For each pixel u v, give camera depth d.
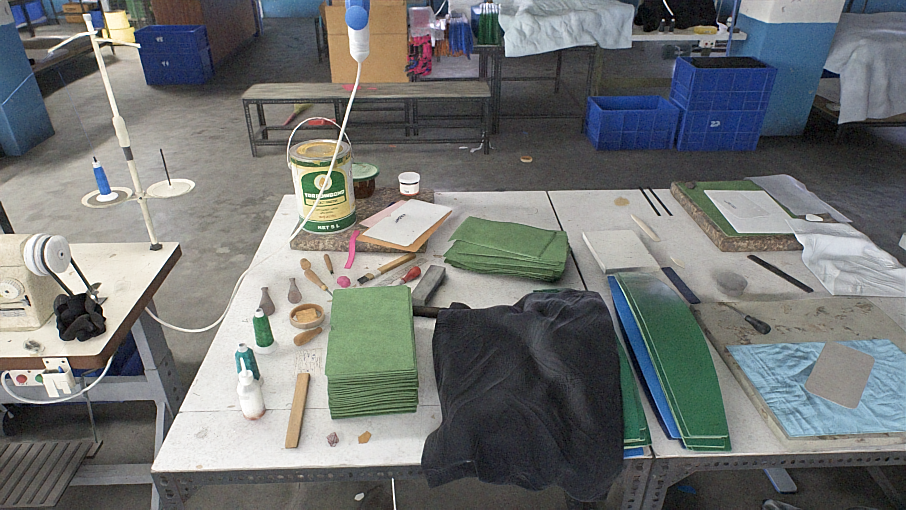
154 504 1.827
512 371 1.227
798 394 1.247
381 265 1.727
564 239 1.722
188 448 1.150
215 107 5.604
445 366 1.239
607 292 1.609
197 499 1.936
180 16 6.387
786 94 4.772
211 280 3.053
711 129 4.537
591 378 1.201
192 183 1.772
